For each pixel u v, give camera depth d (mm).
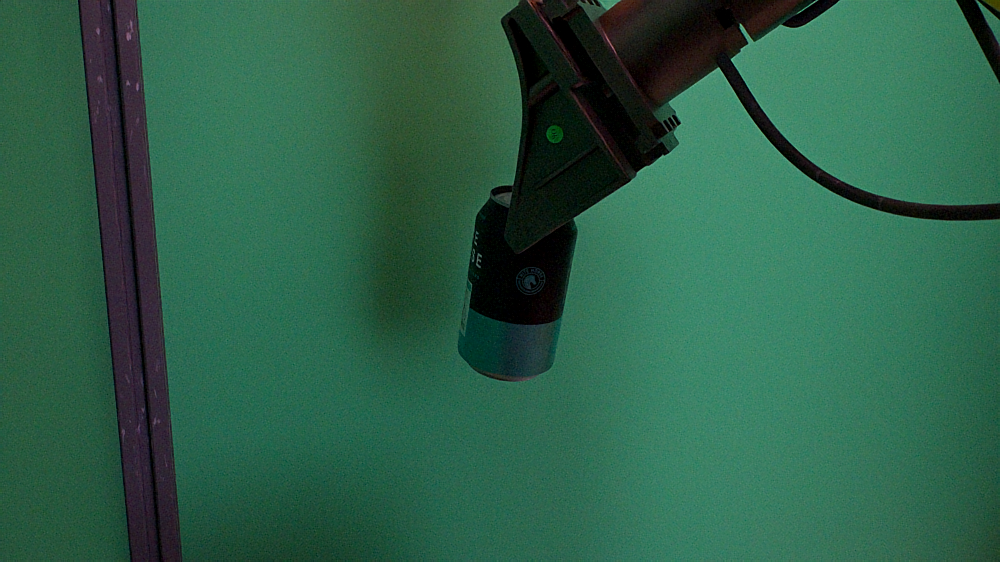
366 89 625
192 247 612
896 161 758
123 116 558
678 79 472
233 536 657
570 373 709
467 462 698
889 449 813
